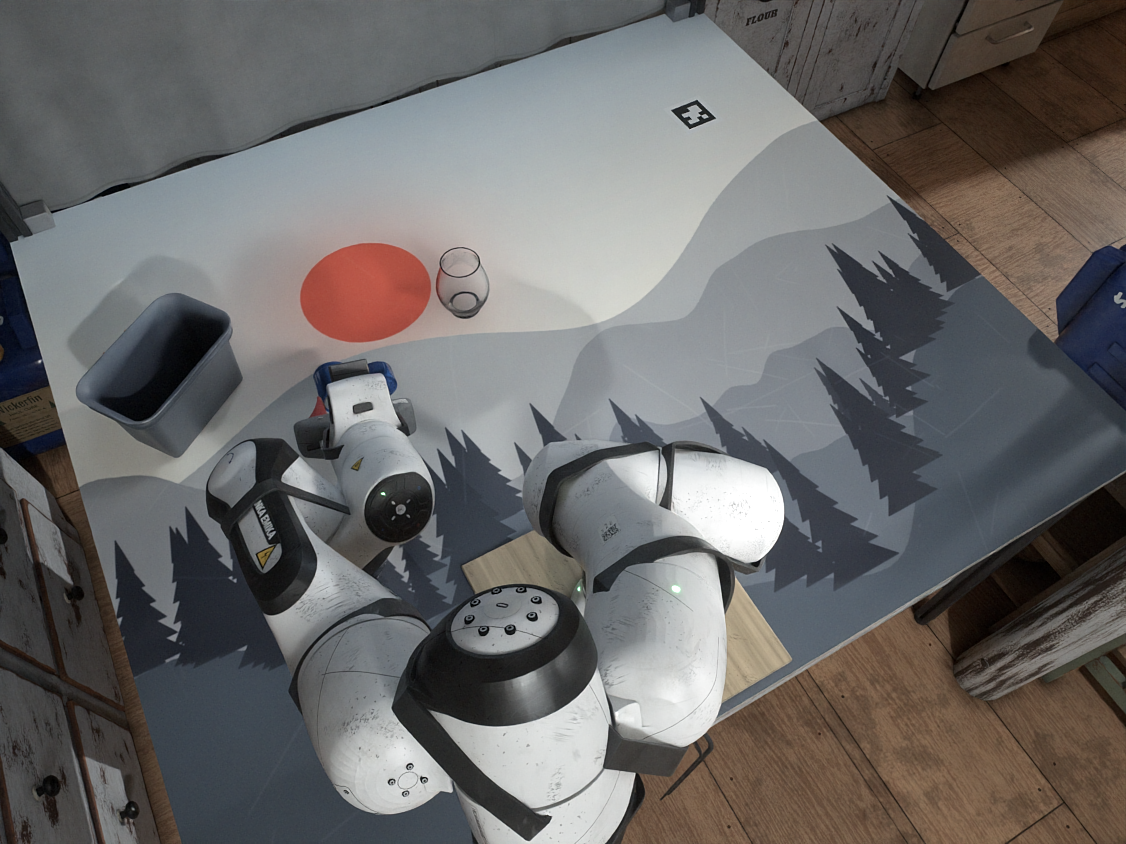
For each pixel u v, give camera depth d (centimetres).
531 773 49.2
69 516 210.5
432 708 50.6
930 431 128.0
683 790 179.4
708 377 132.5
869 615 112.6
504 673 47.5
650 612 57.9
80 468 122.2
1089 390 132.5
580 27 177.2
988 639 180.9
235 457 79.0
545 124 163.4
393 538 80.1
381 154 158.2
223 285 140.8
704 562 65.6
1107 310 145.2
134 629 109.9
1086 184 280.0
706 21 182.0
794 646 110.2
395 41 157.8
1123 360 146.3
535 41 172.4
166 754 101.9
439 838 97.6
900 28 274.4
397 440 85.8
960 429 128.2
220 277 141.7
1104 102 302.9
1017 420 129.3
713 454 81.3
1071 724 187.8
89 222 147.9
